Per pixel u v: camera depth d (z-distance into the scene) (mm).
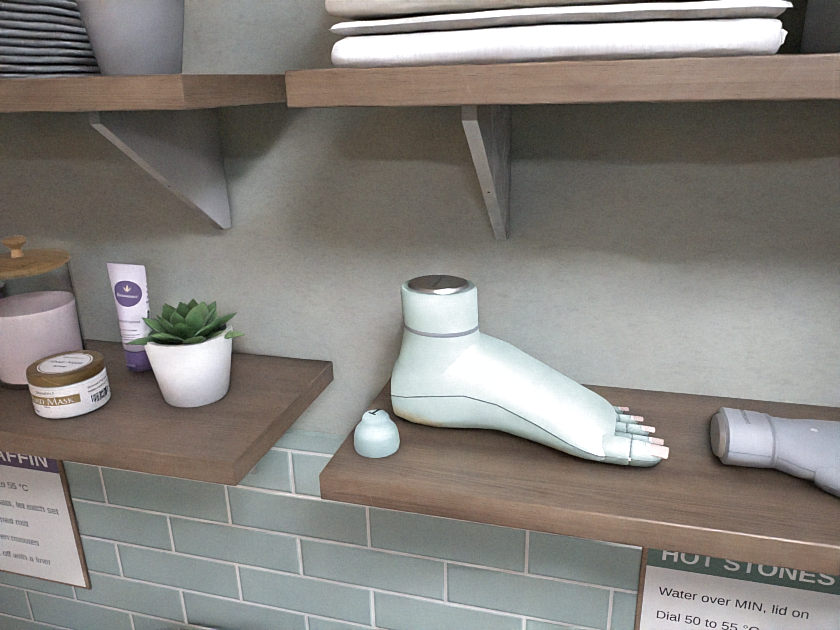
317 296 769
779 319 642
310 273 762
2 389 737
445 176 683
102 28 552
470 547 814
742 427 543
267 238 762
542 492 529
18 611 1102
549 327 707
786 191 604
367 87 444
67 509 976
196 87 495
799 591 709
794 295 631
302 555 892
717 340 664
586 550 771
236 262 784
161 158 638
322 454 828
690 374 683
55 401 659
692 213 632
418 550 837
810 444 527
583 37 417
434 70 429
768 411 646
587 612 799
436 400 601
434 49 447
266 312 795
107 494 954
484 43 436
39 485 976
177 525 937
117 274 754
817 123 580
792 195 604
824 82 374
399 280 735
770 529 480
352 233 732
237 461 589
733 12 394
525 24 438
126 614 1030
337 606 905
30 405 698
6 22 588
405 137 681
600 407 596
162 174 641
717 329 661
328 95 452
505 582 817
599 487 534
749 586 723
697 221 633
